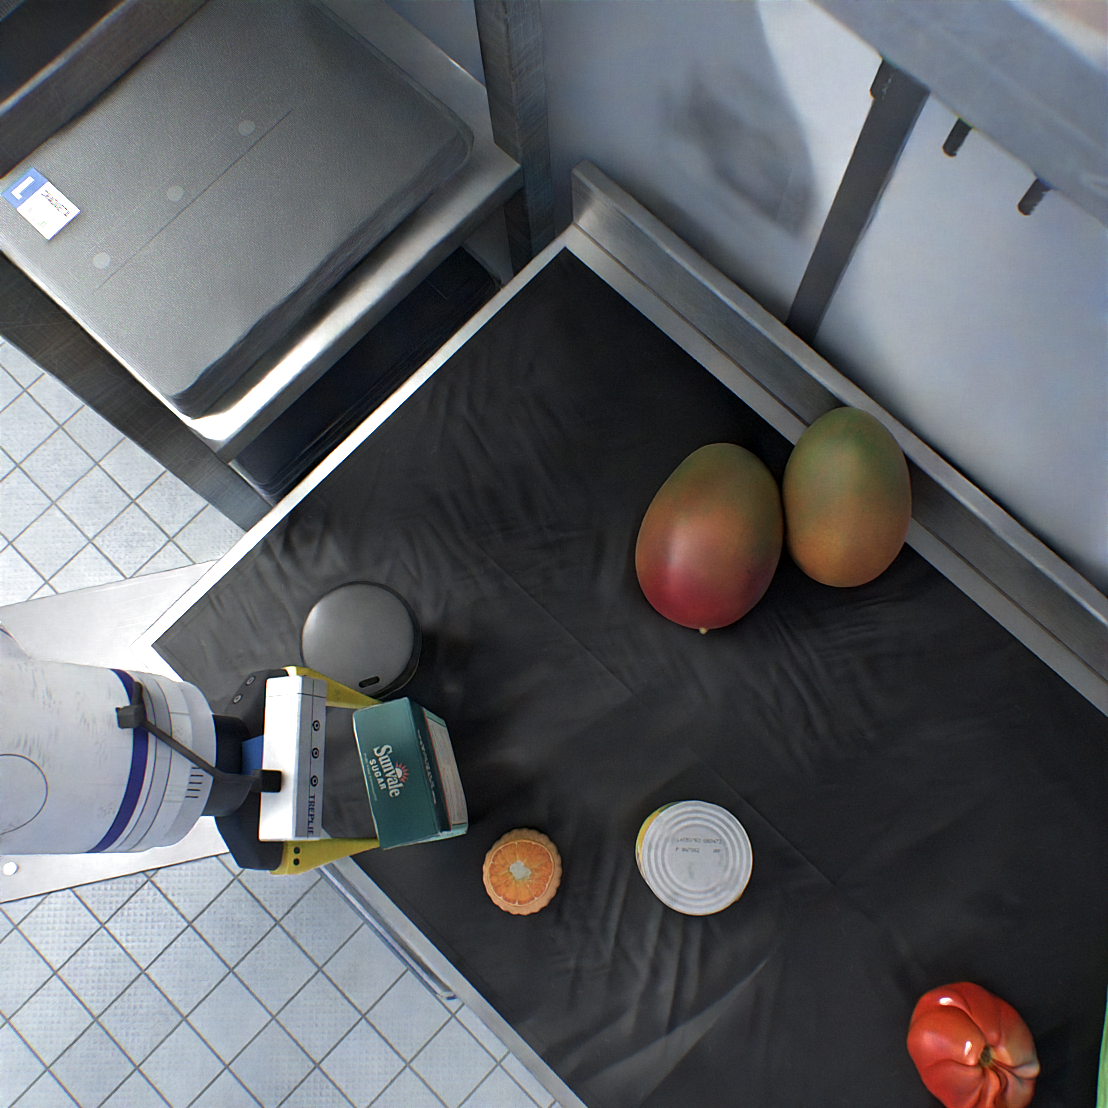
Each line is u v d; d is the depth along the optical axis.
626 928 0.817
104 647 1.784
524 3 0.731
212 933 1.691
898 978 0.803
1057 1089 0.784
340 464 0.904
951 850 0.822
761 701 0.851
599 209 0.887
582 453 0.901
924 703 0.847
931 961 0.805
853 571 0.793
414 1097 1.630
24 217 0.858
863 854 0.824
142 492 1.854
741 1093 0.789
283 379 0.860
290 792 0.580
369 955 1.677
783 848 0.826
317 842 0.668
